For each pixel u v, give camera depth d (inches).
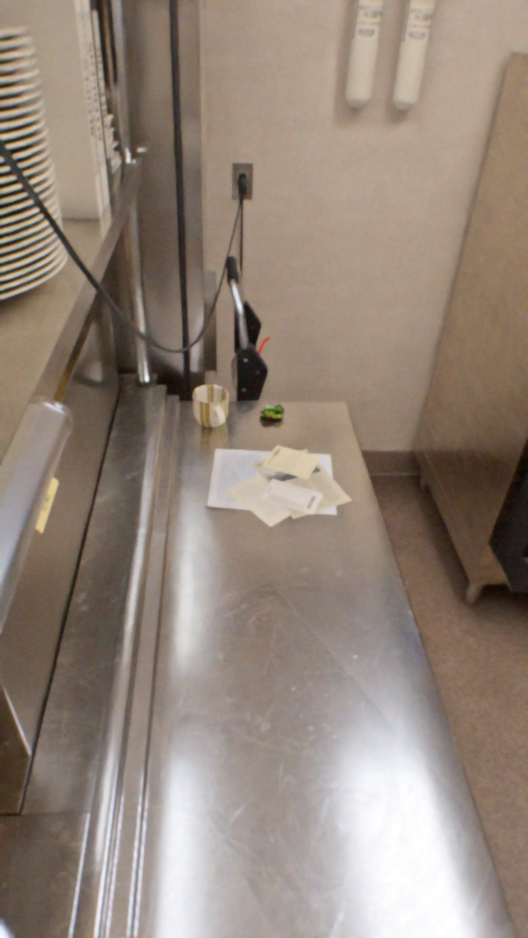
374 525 50.11
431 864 30.36
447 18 69.58
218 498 51.87
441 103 74.95
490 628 84.38
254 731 35.52
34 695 32.36
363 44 67.39
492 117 76.27
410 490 107.76
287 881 29.49
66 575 39.43
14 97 24.18
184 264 58.80
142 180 53.39
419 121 76.04
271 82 72.42
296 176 79.13
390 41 70.62
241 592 43.82
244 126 75.14
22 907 26.51
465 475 83.88
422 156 78.59
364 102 71.19
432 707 37.26
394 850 30.80
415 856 30.62
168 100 49.75
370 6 65.23
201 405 58.41
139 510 47.36
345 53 71.08
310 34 69.72
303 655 39.83
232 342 93.26
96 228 35.43
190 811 31.85
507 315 71.51
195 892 28.95
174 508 50.65
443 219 83.77
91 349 47.64
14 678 29.19
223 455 56.78
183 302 61.17
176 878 29.38
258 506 51.25
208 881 29.34
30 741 31.61
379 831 31.49
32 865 27.82
